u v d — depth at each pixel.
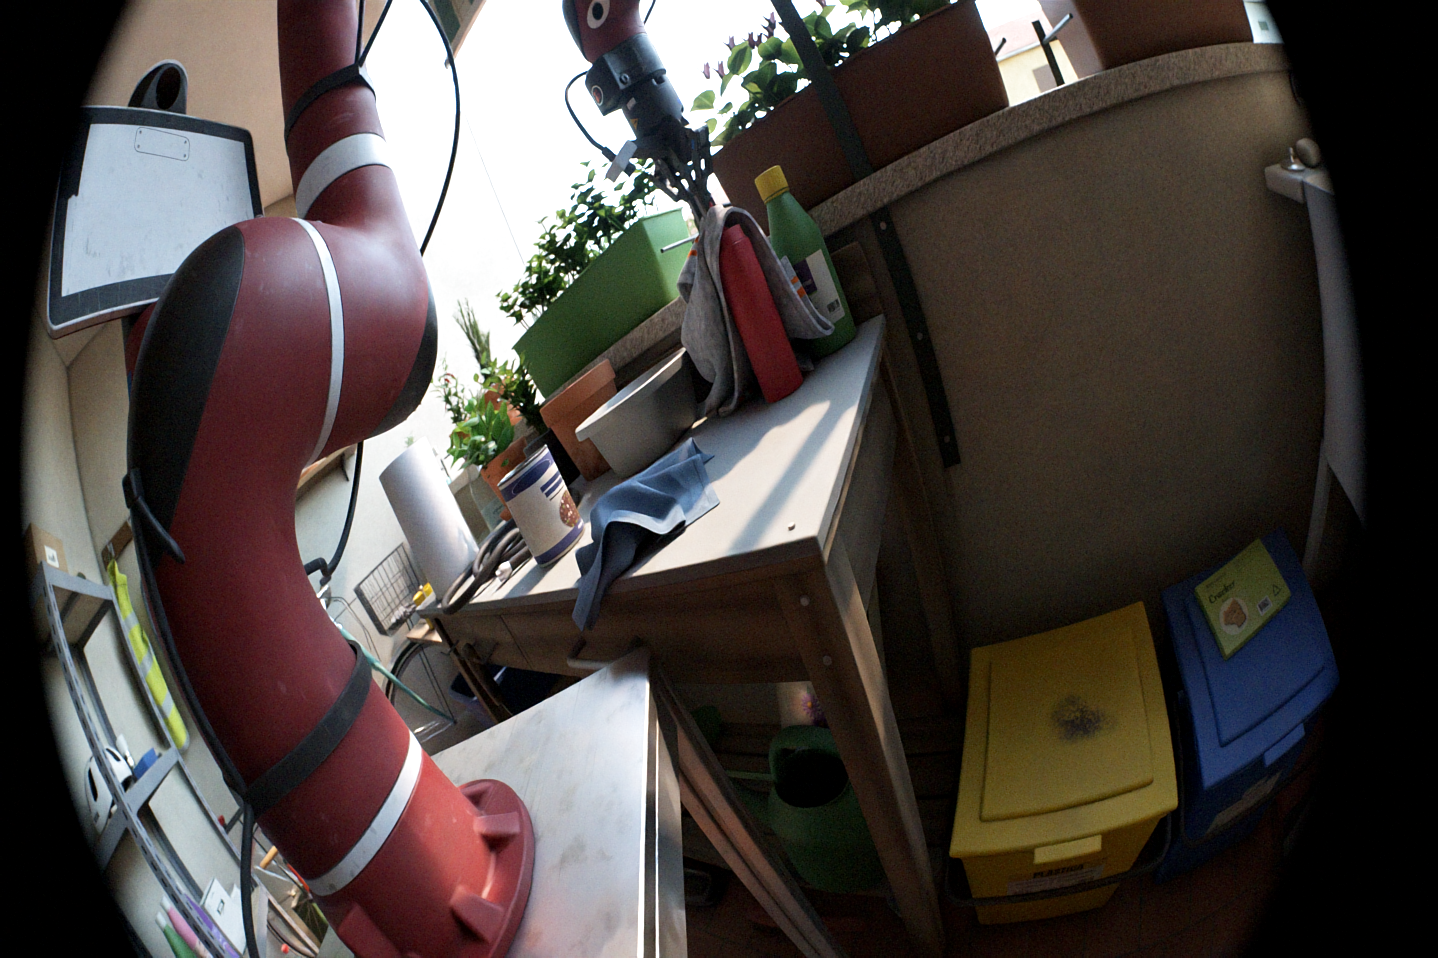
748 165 0.639
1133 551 0.492
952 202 0.499
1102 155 0.341
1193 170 0.239
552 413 0.745
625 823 0.230
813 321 0.509
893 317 0.610
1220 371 0.300
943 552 0.707
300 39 0.209
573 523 0.537
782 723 0.867
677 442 0.655
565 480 0.765
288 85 0.216
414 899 0.165
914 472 0.620
